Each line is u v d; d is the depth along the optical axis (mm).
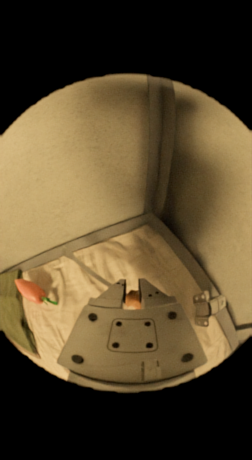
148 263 180
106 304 68
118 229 239
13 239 132
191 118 66
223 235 140
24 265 162
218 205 133
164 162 162
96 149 125
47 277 153
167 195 265
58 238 218
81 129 84
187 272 161
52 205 157
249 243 79
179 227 268
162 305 64
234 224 109
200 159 122
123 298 85
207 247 190
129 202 249
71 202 176
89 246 207
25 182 92
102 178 173
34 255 204
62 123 57
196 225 207
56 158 102
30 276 145
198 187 162
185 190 199
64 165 119
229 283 128
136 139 134
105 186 189
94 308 55
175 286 147
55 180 128
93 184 174
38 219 155
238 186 76
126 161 166
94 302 69
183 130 106
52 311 108
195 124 72
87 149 118
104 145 125
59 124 56
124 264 180
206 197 154
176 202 244
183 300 128
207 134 70
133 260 185
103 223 260
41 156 82
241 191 74
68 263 179
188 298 129
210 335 61
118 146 136
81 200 185
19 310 71
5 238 111
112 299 77
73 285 150
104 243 212
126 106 68
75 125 73
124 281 110
